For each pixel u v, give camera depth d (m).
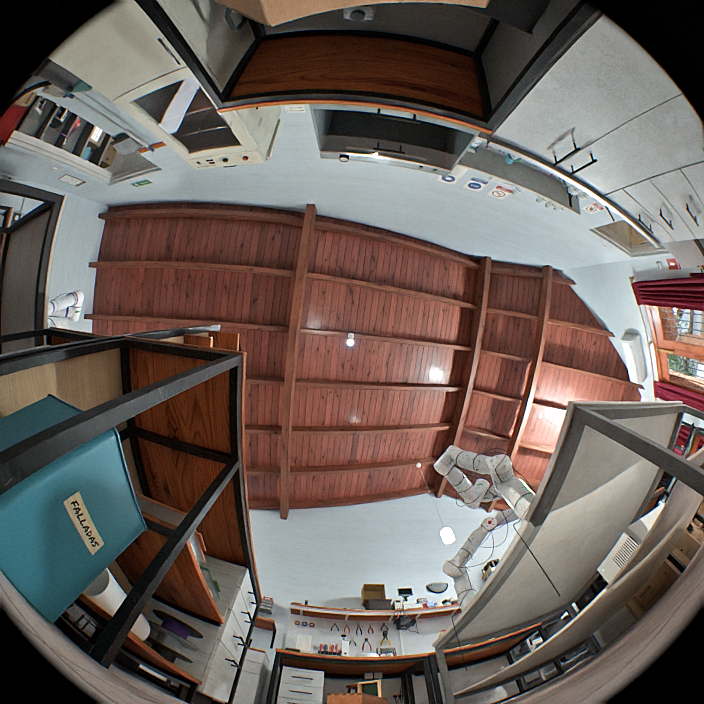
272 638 1.532
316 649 1.507
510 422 4.095
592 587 0.934
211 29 0.270
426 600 2.174
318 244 3.365
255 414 3.555
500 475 1.099
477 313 4.123
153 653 0.178
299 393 3.692
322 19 0.423
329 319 3.618
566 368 3.397
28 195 0.357
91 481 0.256
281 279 3.318
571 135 0.445
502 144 0.656
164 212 2.499
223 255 3.021
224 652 0.476
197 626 0.511
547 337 3.675
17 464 0.094
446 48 0.502
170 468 0.866
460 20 0.325
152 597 0.541
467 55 0.509
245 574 0.869
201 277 2.989
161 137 0.767
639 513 0.781
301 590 2.338
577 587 0.927
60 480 0.190
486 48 0.444
